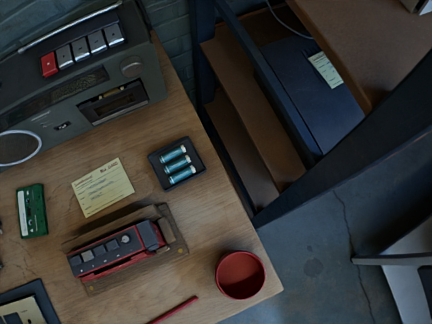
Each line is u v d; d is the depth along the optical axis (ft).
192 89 3.525
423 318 3.397
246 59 2.306
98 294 1.706
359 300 4.218
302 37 1.916
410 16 0.907
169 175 1.896
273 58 1.869
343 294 4.254
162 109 2.018
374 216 4.568
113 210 1.844
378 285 4.270
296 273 4.361
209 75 2.866
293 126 1.478
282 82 1.824
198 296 1.709
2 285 1.693
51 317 1.636
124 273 1.718
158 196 1.867
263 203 3.101
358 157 0.953
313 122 1.755
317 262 4.398
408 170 4.763
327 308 4.204
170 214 1.812
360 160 0.948
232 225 1.819
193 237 1.802
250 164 3.209
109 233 1.566
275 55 1.876
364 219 4.559
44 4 1.597
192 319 1.672
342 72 0.862
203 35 2.271
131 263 1.627
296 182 1.620
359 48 0.857
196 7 1.950
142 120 1.999
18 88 1.400
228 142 3.273
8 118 1.439
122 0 1.593
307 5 0.900
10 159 1.795
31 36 1.767
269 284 1.725
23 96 1.386
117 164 1.914
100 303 1.691
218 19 2.572
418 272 3.582
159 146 1.951
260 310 4.221
